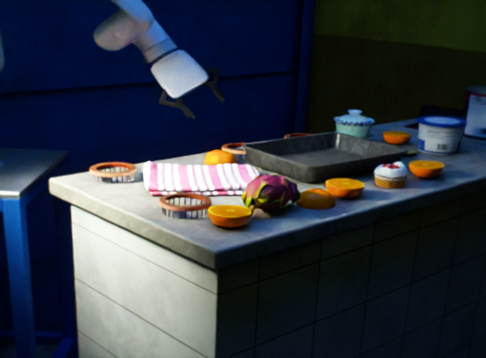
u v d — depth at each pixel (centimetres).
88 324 153.1
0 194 144.6
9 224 147.0
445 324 171.8
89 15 208.9
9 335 197.8
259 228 119.3
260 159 155.8
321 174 145.8
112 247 138.0
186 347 126.3
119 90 224.4
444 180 152.3
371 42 247.5
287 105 275.8
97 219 139.9
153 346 134.8
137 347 139.4
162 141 241.6
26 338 157.0
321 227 123.7
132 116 230.6
